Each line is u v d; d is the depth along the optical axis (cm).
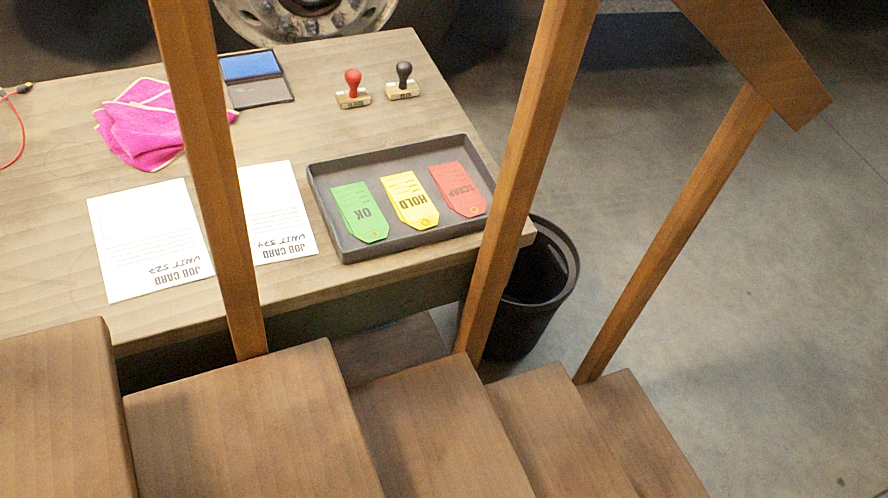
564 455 141.3
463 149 126.8
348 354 169.3
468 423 121.2
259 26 223.9
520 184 95.1
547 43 77.7
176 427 94.1
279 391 99.0
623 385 176.1
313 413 97.6
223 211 76.1
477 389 125.4
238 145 120.9
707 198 121.8
